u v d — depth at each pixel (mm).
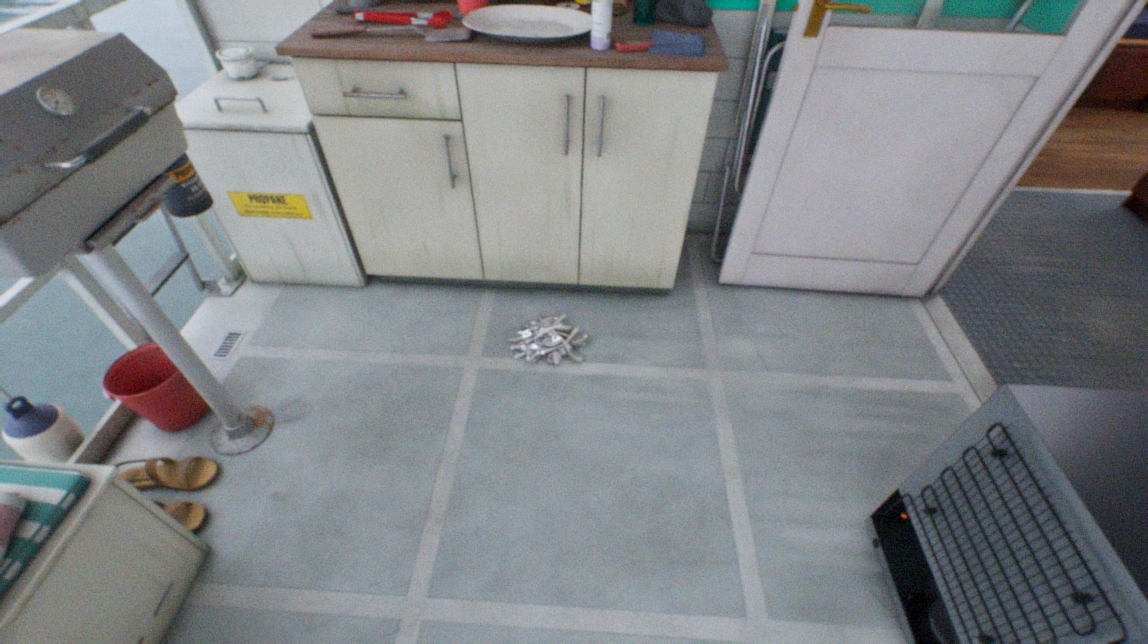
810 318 1915
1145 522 763
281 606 1232
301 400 1637
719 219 2021
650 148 1507
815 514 1402
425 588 1264
